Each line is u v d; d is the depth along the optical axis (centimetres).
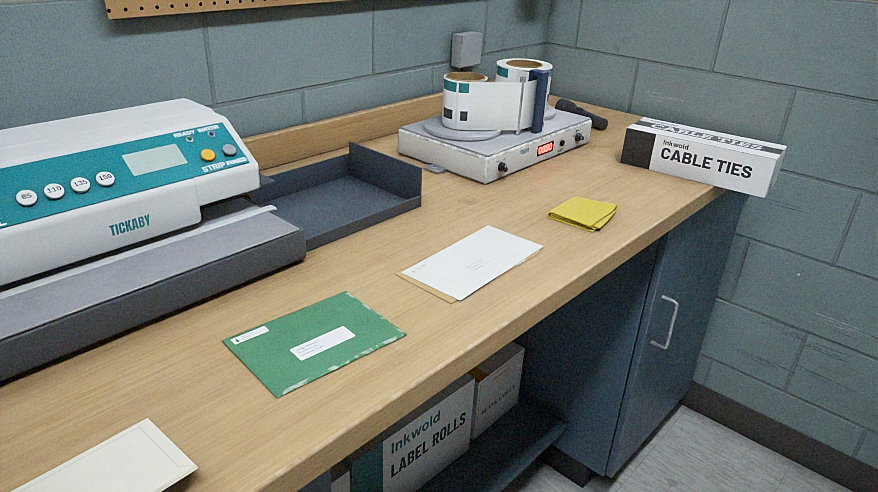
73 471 58.1
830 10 138.3
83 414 64.9
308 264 94.1
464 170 126.6
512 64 147.6
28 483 56.7
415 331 79.9
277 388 69.0
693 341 171.1
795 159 152.6
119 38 100.8
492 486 142.1
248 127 123.8
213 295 85.6
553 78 191.3
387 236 103.1
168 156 86.0
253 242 86.5
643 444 181.2
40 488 56.2
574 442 161.5
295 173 115.3
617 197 121.3
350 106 141.3
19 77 92.5
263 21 118.3
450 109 130.5
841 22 137.6
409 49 148.6
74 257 77.5
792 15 143.5
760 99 153.7
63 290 74.1
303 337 77.4
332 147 138.7
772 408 177.1
